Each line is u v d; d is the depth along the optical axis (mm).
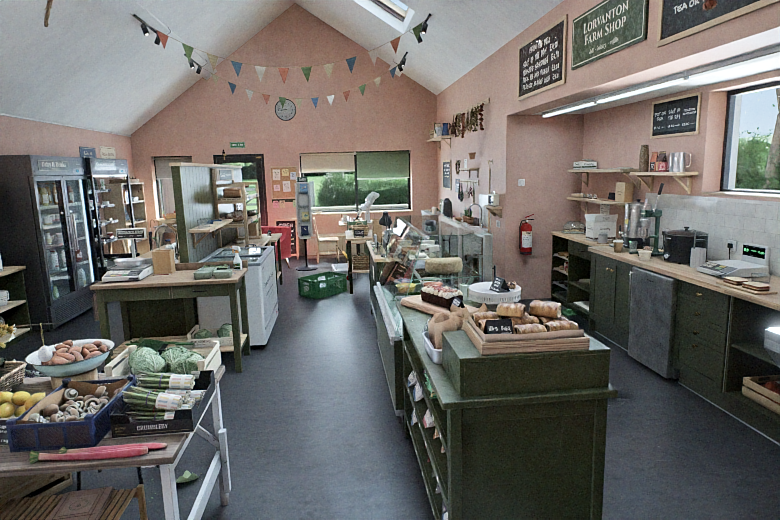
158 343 4712
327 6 8979
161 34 6079
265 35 10004
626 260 4558
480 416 1897
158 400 2012
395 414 3695
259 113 10233
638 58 3580
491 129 6977
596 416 1943
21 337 5638
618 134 5690
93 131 8540
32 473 1788
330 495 2793
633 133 5405
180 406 2046
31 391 2426
